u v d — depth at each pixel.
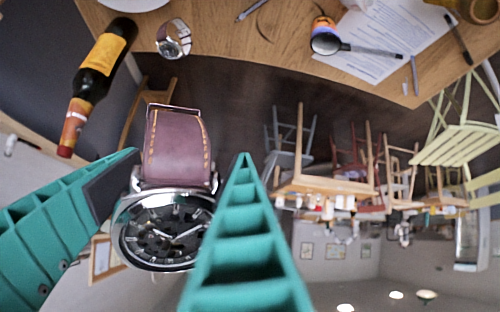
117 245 0.056
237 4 0.266
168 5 0.264
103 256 1.252
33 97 0.533
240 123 2.269
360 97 1.512
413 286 4.323
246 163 0.069
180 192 0.058
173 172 0.059
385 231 6.184
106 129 1.199
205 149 0.065
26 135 0.420
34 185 0.618
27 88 0.486
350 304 3.631
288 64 0.396
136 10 0.251
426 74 0.321
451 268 3.310
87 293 1.005
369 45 0.302
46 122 0.649
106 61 0.253
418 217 4.349
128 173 0.069
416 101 0.414
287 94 1.651
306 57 0.368
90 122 1.005
